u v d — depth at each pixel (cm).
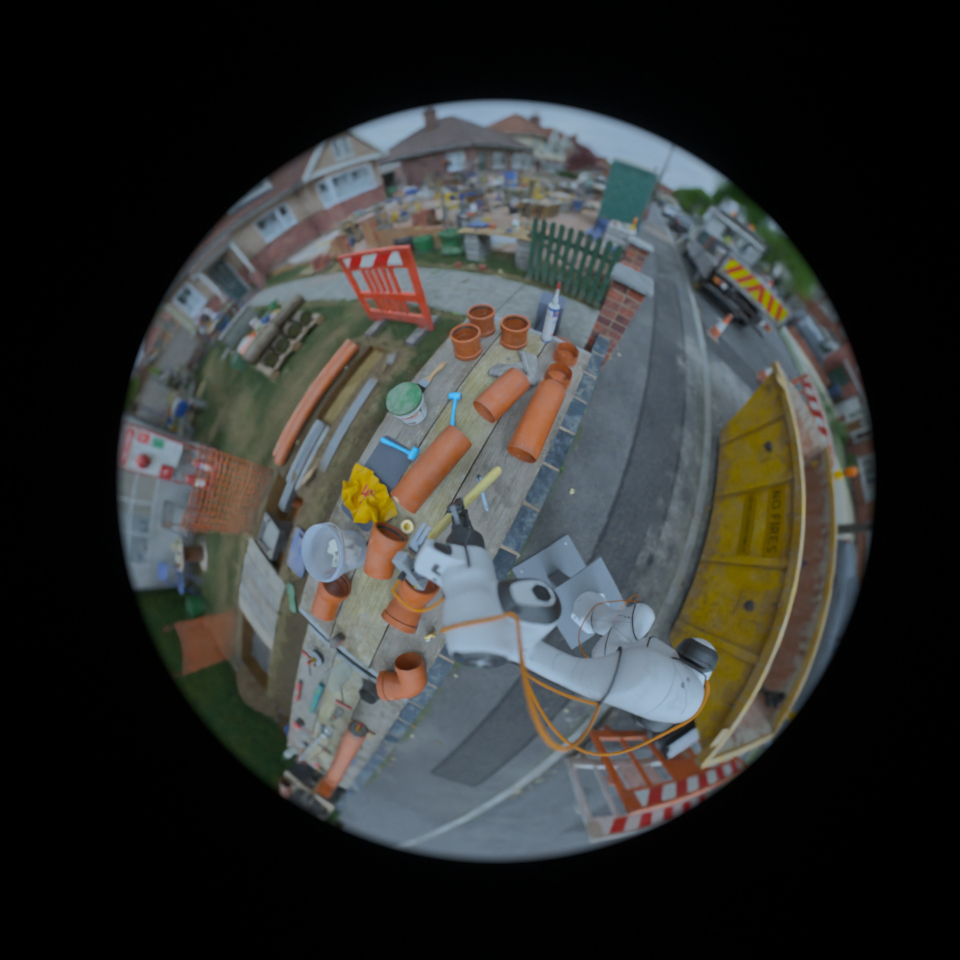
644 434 164.3
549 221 294.5
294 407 174.8
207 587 121.8
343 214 345.5
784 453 70.6
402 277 221.6
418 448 80.8
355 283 133.6
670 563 141.0
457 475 77.5
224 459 165.3
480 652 19.7
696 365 186.9
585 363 88.2
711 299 247.2
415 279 119.6
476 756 101.4
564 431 108.0
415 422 79.0
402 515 74.7
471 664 20.9
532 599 26.4
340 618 65.5
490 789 84.4
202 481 130.9
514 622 24.2
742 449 120.0
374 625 65.6
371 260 103.3
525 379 72.3
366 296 149.5
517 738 108.3
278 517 175.3
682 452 161.1
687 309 219.4
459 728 111.6
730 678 47.3
